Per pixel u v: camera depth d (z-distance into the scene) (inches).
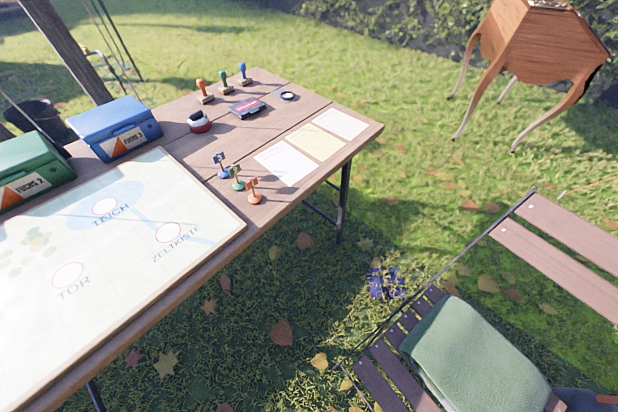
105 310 15.25
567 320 42.22
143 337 41.04
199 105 31.35
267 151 25.69
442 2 99.86
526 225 54.61
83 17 146.15
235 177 21.45
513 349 23.33
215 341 40.71
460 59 106.96
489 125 77.79
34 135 21.91
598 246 16.59
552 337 40.64
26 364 13.48
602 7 74.11
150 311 15.79
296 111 30.56
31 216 19.69
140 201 20.70
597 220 55.28
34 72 100.34
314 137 27.22
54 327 14.64
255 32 129.40
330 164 24.53
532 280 46.55
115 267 17.02
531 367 22.48
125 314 15.13
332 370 37.47
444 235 53.07
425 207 58.46
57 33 53.25
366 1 119.05
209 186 22.61
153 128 25.97
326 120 29.30
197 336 40.63
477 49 101.02
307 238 52.03
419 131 76.93
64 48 55.23
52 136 70.18
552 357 38.93
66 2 164.07
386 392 22.75
